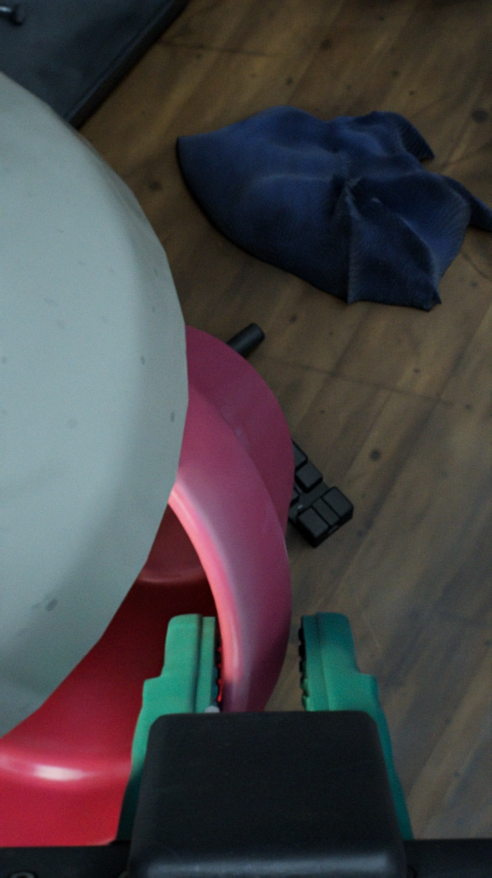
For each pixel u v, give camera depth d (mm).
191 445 250
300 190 642
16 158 201
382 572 632
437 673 615
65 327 192
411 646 620
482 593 627
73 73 730
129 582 210
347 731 158
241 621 246
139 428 203
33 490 187
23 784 317
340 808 140
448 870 163
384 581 631
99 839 281
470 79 724
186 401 220
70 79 729
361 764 150
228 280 687
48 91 727
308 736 157
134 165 712
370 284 671
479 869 163
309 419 660
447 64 728
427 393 663
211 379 312
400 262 650
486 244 690
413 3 742
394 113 673
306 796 143
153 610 374
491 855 166
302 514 619
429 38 734
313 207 647
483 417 657
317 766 149
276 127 677
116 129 720
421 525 640
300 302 682
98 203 209
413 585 629
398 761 602
